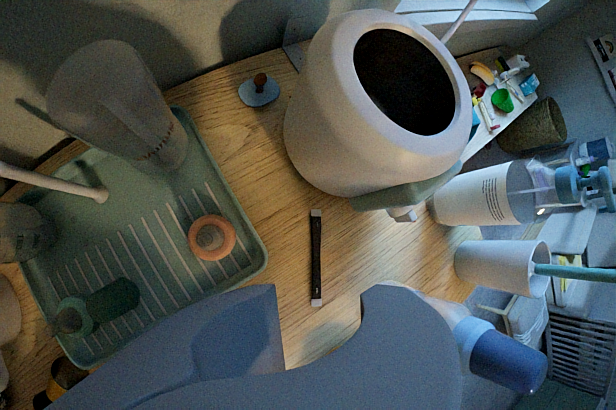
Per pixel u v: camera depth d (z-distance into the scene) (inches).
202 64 9.33
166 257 8.01
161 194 8.18
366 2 10.23
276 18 8.85
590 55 31.82
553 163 47.57
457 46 25.37
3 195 6.47
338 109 4.58
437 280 11.00
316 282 9.22
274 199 9.42
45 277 6.63
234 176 9.13
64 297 6.78
